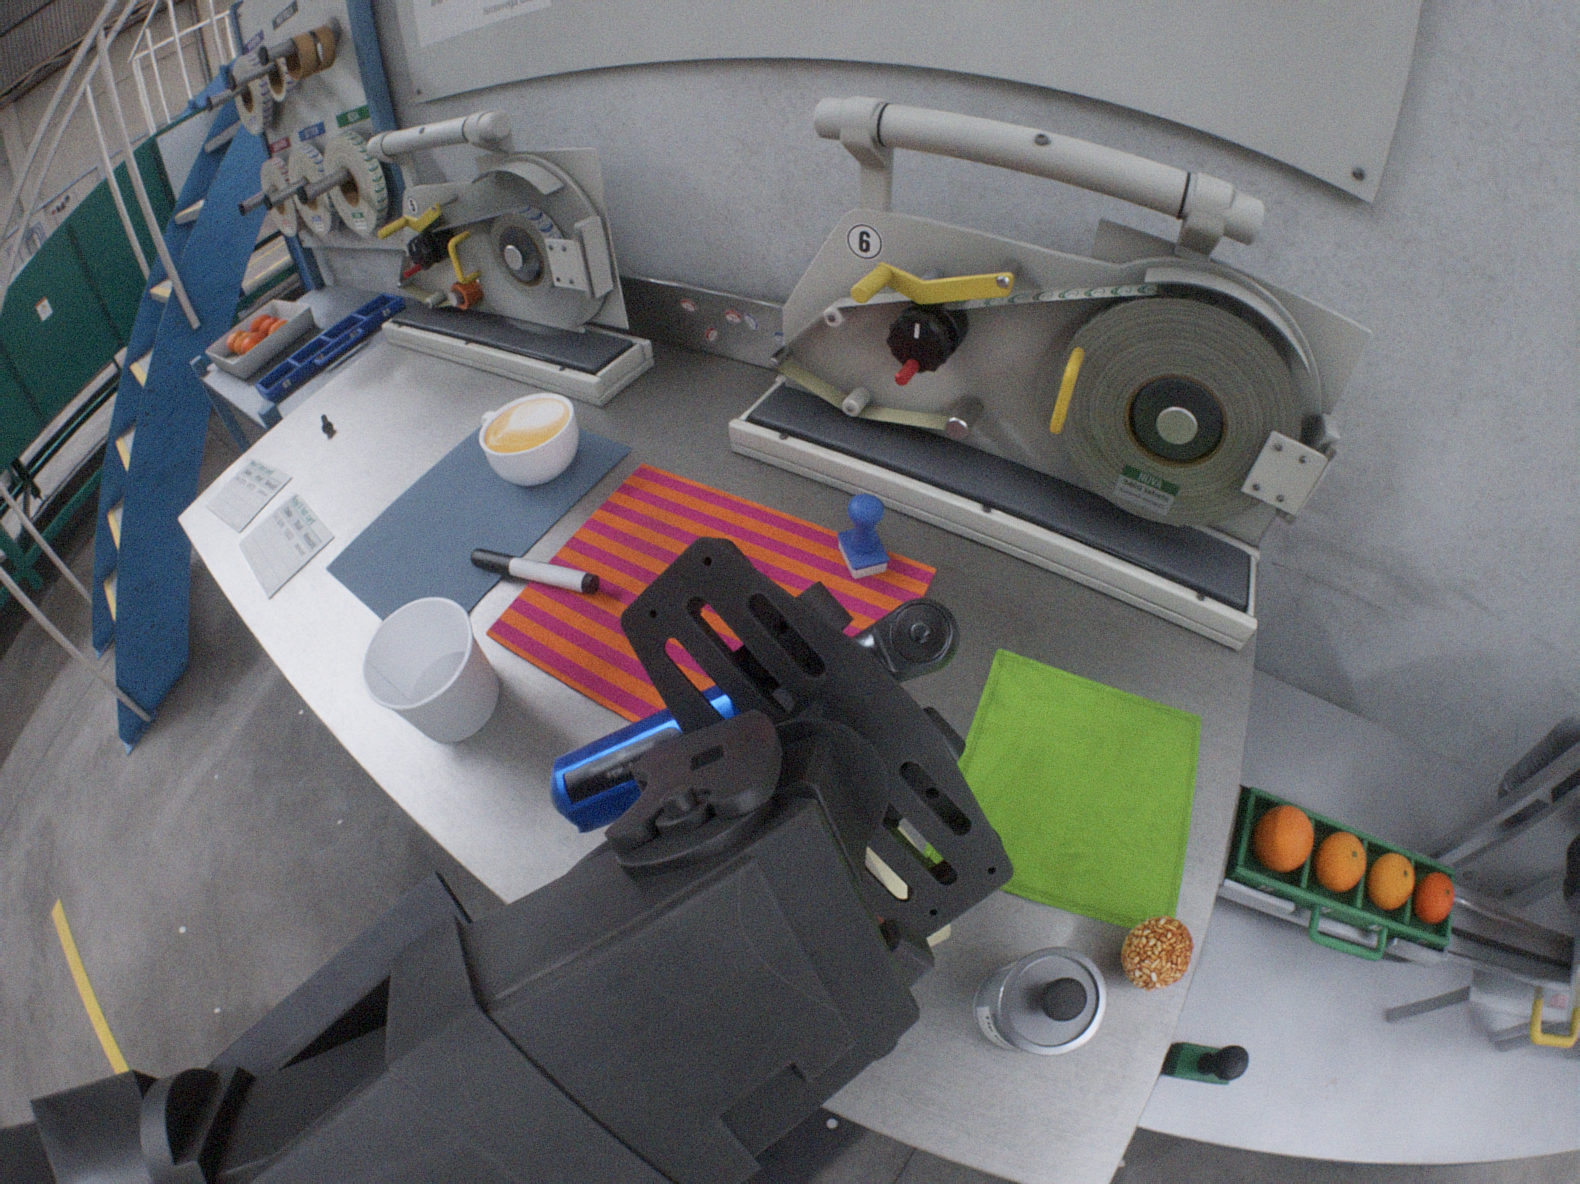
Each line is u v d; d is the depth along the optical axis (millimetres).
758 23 437
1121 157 311
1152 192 312
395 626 430
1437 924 366
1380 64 214
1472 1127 212
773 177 577
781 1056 71
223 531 596
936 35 387
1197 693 455
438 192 656
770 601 194
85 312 1463
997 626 502
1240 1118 327
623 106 577
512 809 406
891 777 193
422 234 690
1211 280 341
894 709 191
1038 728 443
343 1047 63
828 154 532
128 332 1757
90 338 1548
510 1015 55
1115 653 483
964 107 439
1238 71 290
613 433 665
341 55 595
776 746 109
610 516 579
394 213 829
